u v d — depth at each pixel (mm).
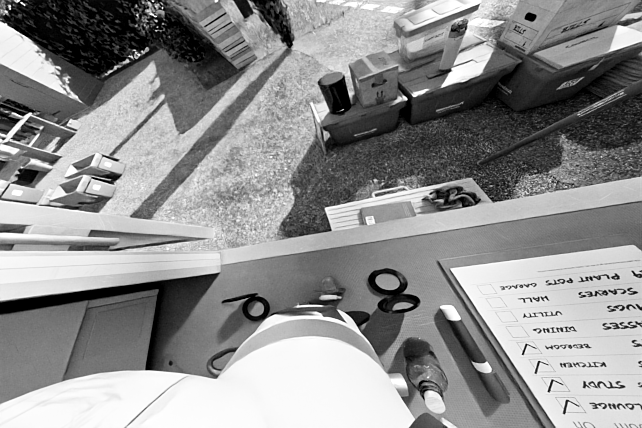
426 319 253
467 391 215
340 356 66
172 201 1994
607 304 205
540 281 229
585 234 239
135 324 347
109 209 2342
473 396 212
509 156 1120
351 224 696
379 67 990
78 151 3647
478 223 280
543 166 1038
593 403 182
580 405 184
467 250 271
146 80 4207
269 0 2070
